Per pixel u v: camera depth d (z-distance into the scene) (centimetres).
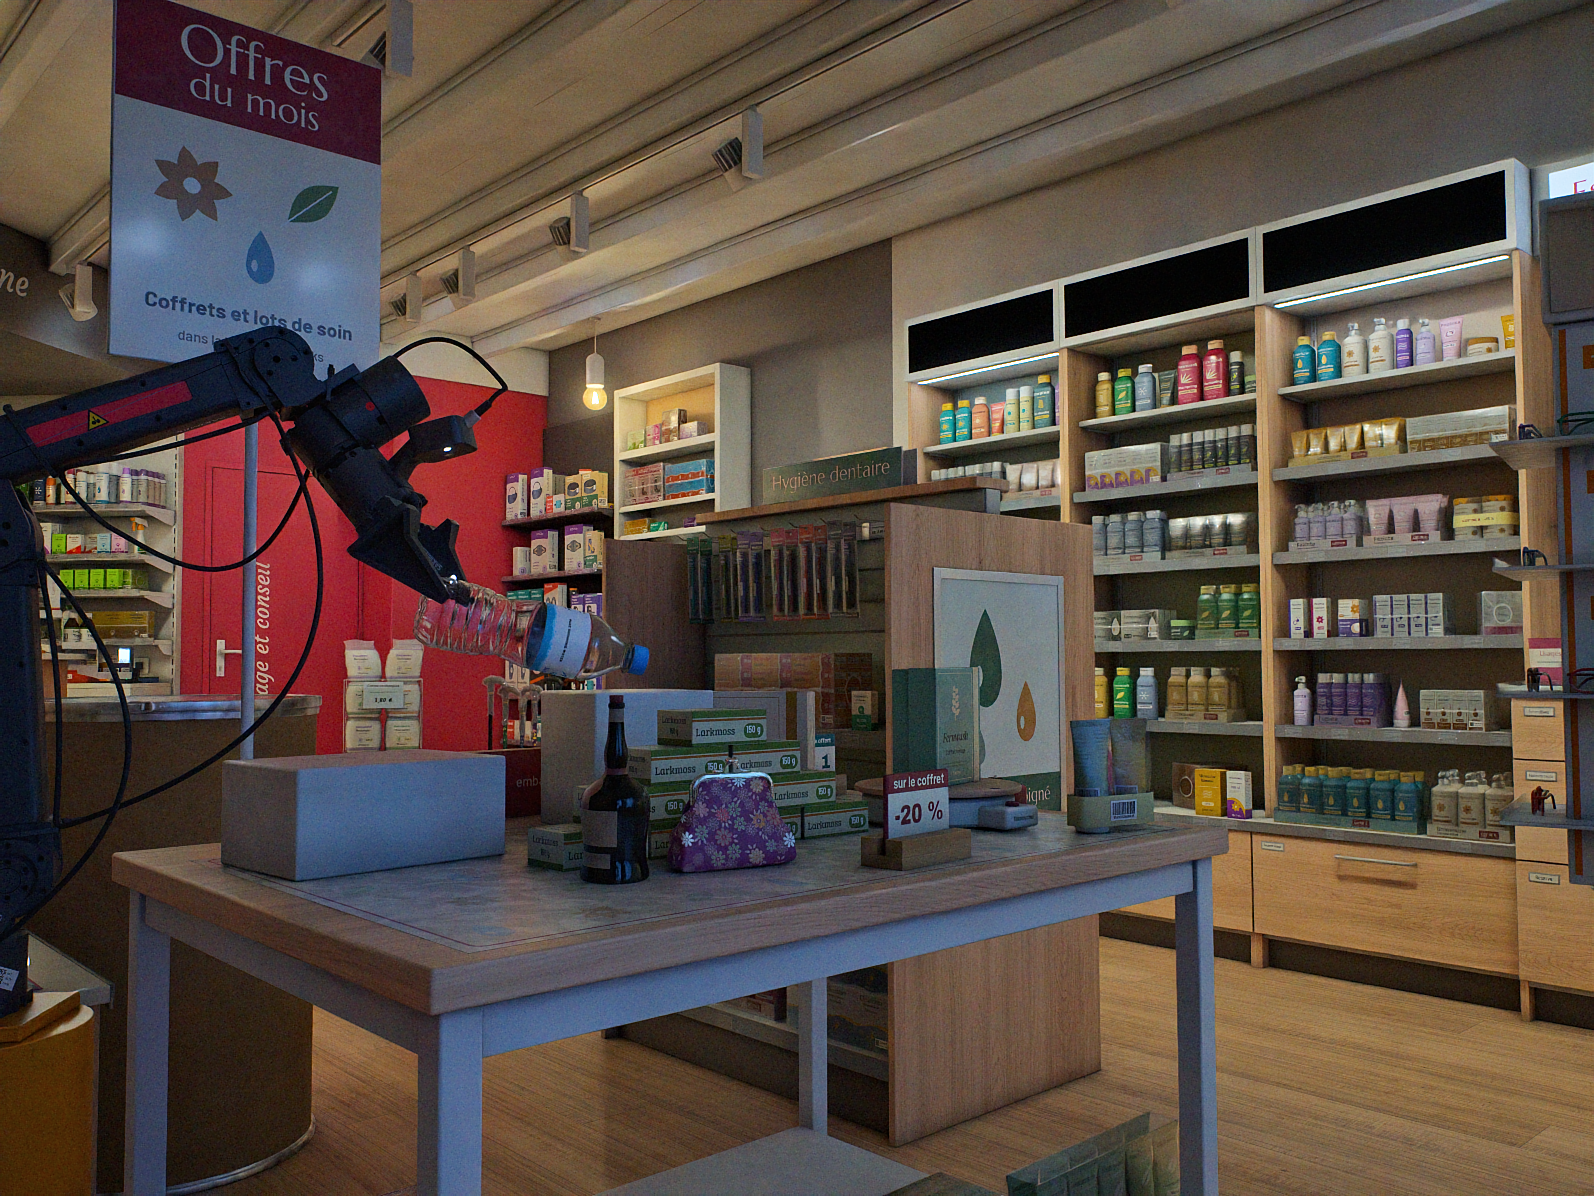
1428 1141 260.4
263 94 147.4
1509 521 373.8
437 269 637.6
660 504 682.4
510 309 710.3
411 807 122.6
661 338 720.1
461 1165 84.0
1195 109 425.6
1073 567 306.1
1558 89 389.0
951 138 480.3
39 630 103.4
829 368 619.5
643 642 345.8
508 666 774.4
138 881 126.1
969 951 275.4
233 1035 244.0
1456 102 410.5
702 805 119.9
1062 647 301.4
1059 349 483.4
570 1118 275.3
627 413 716.6
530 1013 88.5
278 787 117.0
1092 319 470.3
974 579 280.5
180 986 238.4
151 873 123.2
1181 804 448.2
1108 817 143.9
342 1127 270.6
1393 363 408.2
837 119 458.6
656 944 93.4
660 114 441.5
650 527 693.3
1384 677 406.2
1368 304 424.1
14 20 390.0
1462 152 408.8
